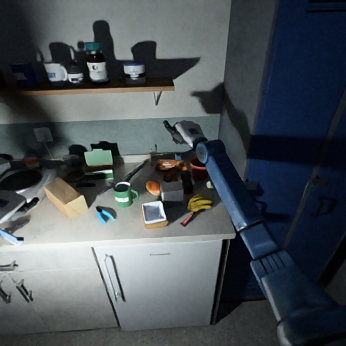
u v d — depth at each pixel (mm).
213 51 1053
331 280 1501
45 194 1101
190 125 911
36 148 1278
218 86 1142
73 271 979
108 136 1261
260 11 683
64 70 931
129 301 1143
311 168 900
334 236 1148
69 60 1042
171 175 1135
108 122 1216
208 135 1290
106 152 1203
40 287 1033
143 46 1027
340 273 1417
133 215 964
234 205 668
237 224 671
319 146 846
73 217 951
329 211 1044
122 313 1208
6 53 1014
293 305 322
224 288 1371
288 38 641
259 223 639
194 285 1093
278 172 903
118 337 1344
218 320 1409
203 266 1009
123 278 1028
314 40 648
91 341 1330
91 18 959
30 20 952
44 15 945
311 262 1265
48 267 954
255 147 834
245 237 624
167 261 975
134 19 969
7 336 1361
